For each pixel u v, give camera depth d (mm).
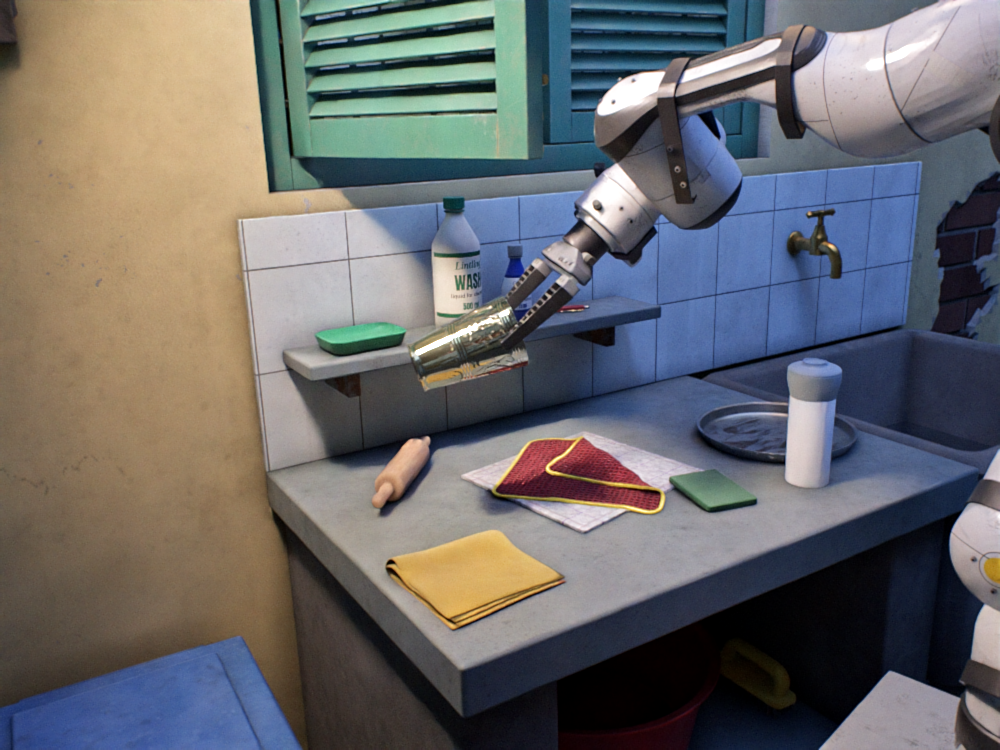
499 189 1427
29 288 1104
